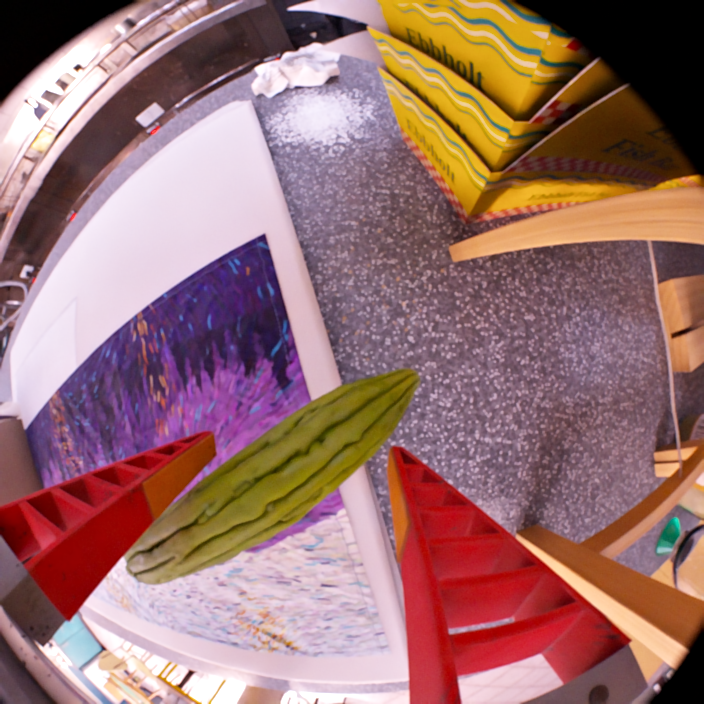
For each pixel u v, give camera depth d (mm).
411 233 155
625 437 124
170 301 193
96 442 234
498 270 144
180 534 91
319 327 168
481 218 136
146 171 196
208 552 91
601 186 68
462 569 52
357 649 184
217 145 173
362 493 171
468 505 64
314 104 155
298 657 201
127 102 390
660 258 86
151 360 201
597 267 119
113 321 214
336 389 106
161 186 191
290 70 131
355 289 168
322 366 170
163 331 196
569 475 141
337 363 175
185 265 188
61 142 341
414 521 60
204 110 181
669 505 53
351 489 172
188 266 187
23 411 319
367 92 142
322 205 166
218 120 171
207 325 185
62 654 1610
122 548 57
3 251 547
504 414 152
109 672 965
